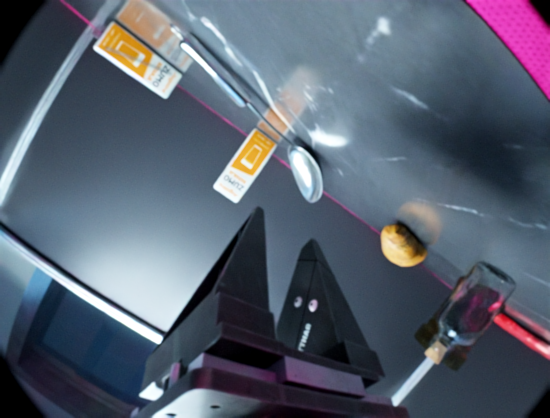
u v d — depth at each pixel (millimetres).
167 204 737
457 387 783
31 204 690
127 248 743
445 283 870
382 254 836
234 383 71
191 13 153
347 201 571
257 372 85
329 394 90
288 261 804
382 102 112
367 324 871
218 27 149
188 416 75
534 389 581
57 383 1062
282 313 170
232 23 133
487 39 53
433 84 80
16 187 677
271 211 774
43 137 667
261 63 162
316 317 145
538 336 422
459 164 115
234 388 70
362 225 813
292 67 139
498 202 119
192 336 96
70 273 734
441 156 120
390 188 236
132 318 769
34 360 1068
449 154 113
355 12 74
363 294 851
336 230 806
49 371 1083
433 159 128
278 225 783
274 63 149
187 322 106
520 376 641
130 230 736
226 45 170
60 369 1109
